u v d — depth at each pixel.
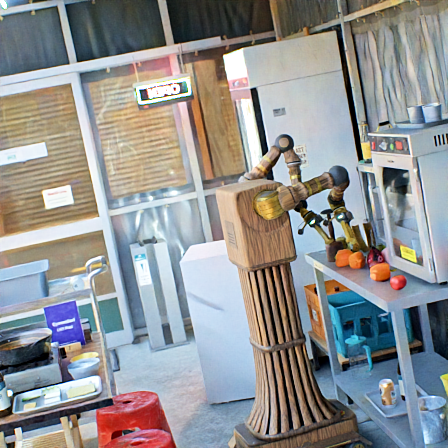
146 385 5.867
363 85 5.315
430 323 5.099
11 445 5.075
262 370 4.135
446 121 3.609
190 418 5.119
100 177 6.809
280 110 5.355
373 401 4.283
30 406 3.388
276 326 4.052
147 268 6.564
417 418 3.579
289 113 5.367
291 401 4.092
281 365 4.098
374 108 5.250
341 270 4.159
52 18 6.673
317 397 4.129
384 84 5.015
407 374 3.550
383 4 4.605
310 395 4.115
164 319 6.712
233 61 5.598
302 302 5.515
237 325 5.152
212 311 5.150
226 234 4.173
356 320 4.837
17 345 3.820
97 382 3.526
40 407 3.316
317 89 5.381
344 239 4.434
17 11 6.577
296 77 5.350
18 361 3.585
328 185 3.904
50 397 3.415
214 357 5.195
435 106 3.608
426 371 4.551
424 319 4.792
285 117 5.366
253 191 3.932
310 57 5.352
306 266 5.494
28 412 3.321
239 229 3.933
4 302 4.655
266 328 4.072
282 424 4.077
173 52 6.725
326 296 4.687
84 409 3.327
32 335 3.825
